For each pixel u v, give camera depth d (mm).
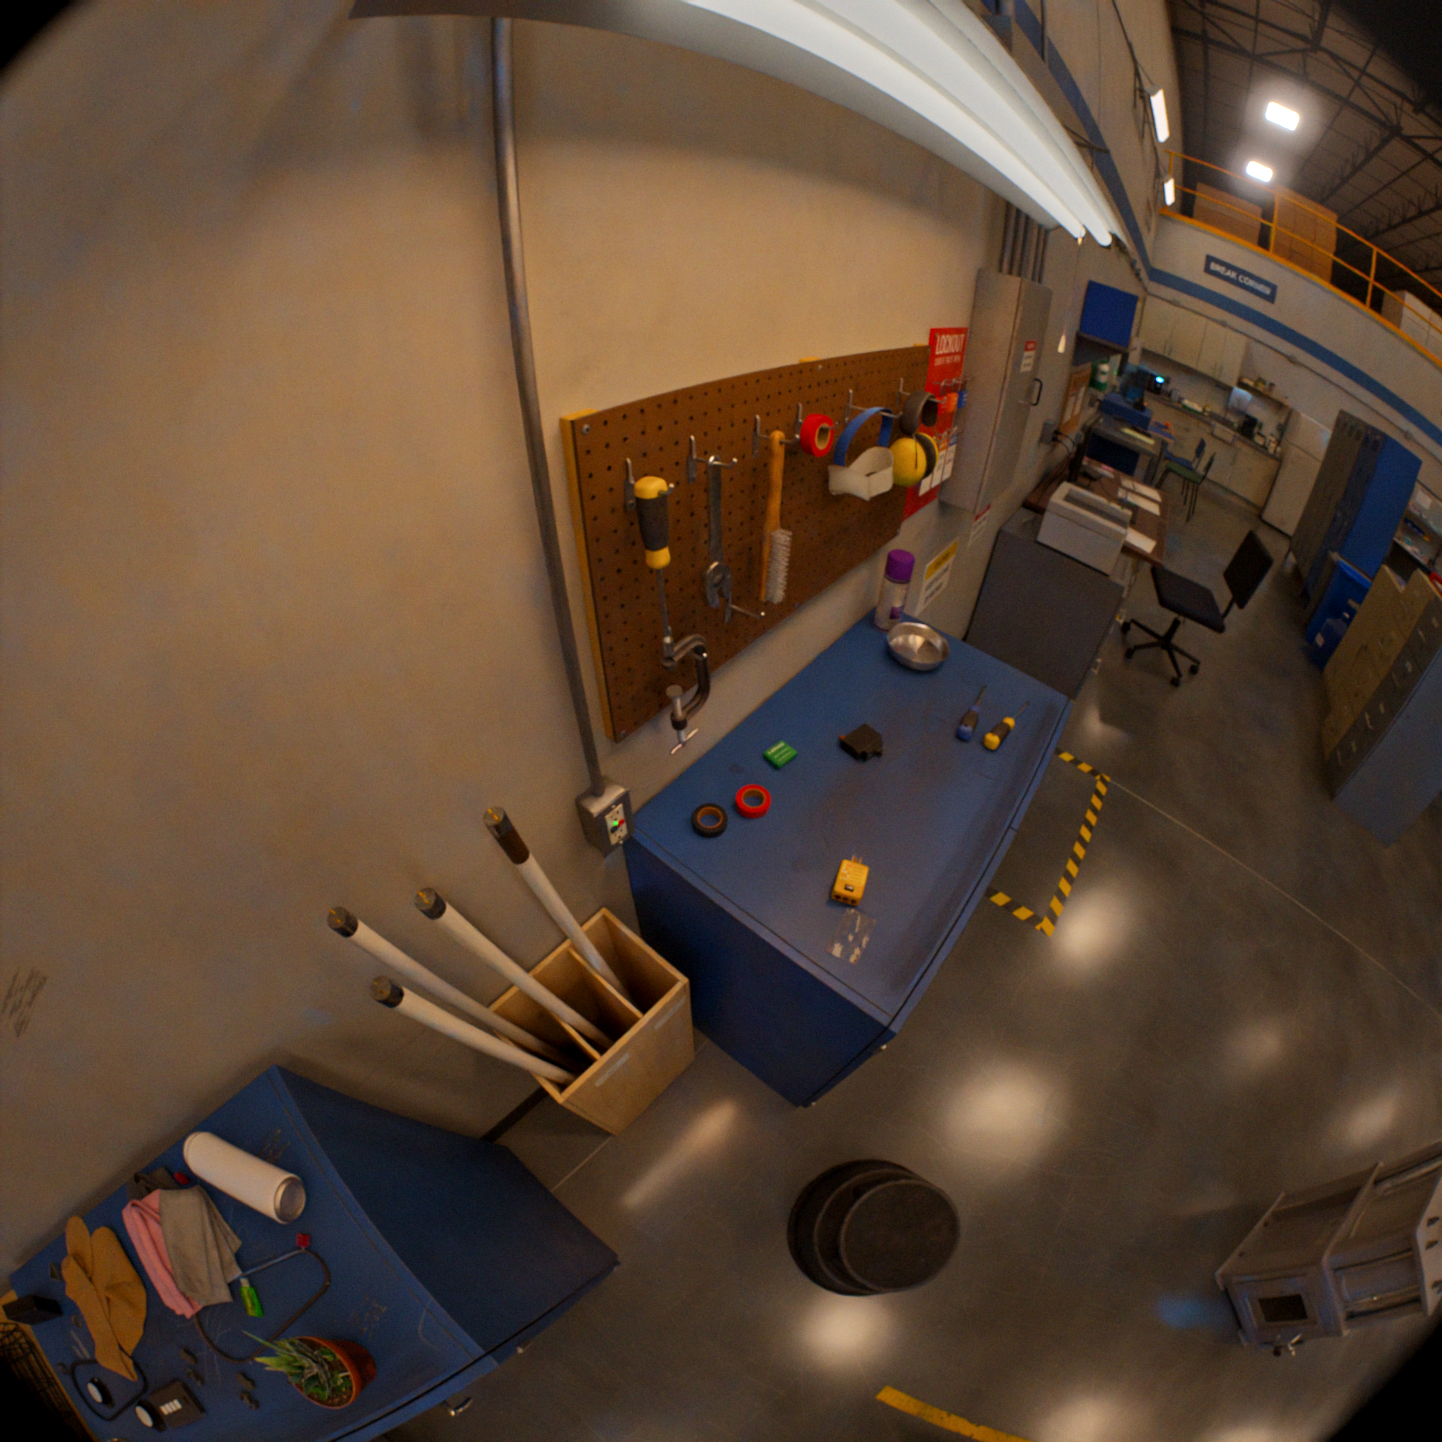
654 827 978
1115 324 1969
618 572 664
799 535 940
